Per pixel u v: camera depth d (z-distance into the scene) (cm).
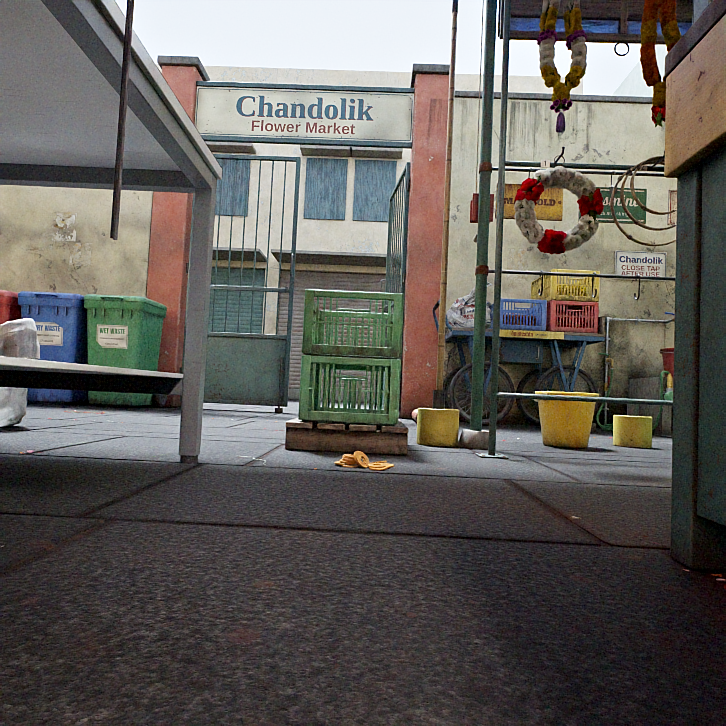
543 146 471.9
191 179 145.0
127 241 476.4
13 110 121.4
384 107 482.5
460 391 451.3
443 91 476.5
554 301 402.8
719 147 70.0
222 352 475.2
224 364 474.6
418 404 463.0
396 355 192.2
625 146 470.1
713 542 72.4
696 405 73.4
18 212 480.1
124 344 417.0
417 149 474.4
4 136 134.9
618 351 461.1
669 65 79.9
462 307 409.6
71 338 419.3
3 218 480.2
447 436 229.1
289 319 473.7
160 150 138.7
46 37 94.7
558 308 437.3
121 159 85.1
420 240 470.2
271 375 473.1
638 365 460.2
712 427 69.8
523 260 467.2
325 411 191.7
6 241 479.0
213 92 487.0
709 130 69.4
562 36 240.9
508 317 403.9
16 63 103.0
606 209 235.1
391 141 480.8
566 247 194.8
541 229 196.4
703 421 71.7
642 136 470.2
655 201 467.0
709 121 69.5
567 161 470.7
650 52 197.7
